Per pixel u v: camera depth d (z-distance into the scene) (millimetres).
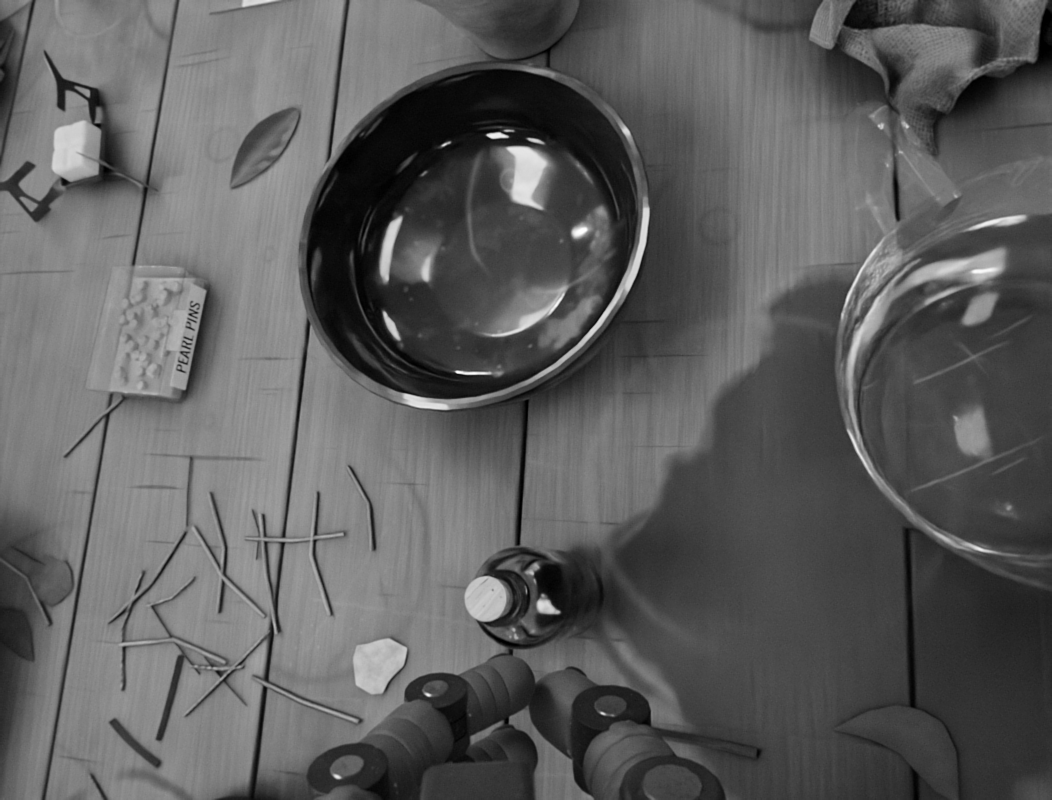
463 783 103
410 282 425
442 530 404
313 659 411
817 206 381
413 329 416
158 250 499
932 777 319
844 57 392
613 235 389
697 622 359
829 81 392
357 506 421
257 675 418
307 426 440
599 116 363
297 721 406
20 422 504
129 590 453
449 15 404
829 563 348
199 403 465
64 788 439
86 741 441
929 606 333
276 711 411
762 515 360
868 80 386
